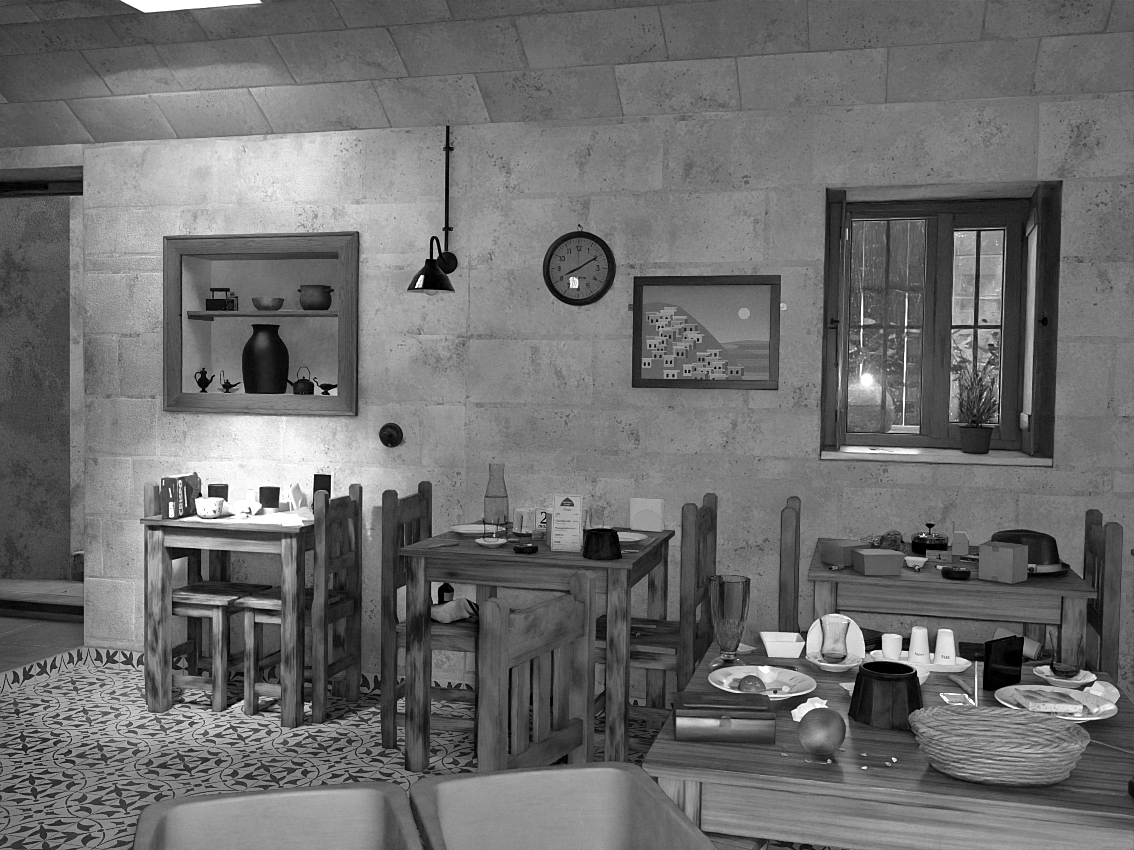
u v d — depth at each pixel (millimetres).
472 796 1249
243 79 4384
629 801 1268
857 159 4003
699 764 1643
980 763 1562
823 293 4053
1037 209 3801
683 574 3595
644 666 3661
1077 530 3846
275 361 4727
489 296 4400
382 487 4554
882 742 1756
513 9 3854
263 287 4915
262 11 4033
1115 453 3806
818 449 4075
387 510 3873
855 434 4437
